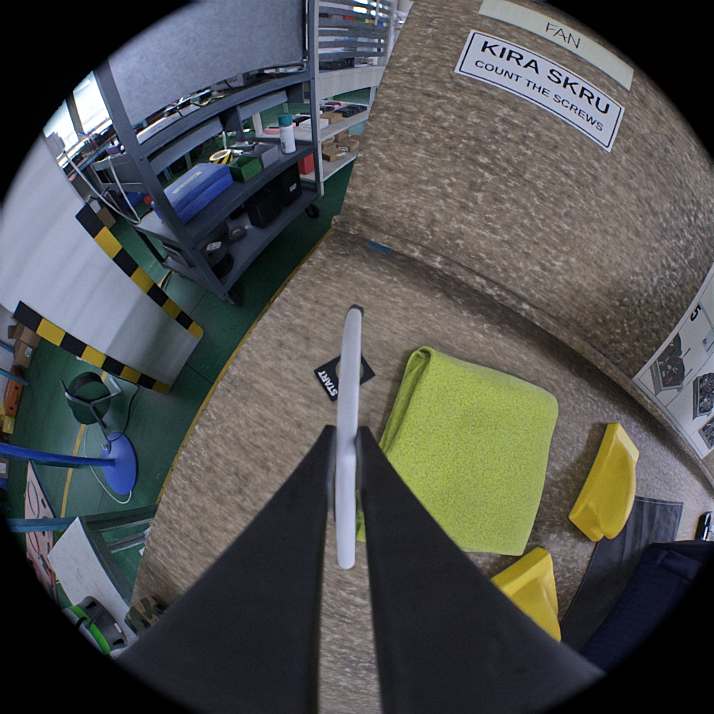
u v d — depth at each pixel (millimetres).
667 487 166
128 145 252
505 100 110
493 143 141
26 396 710
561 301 196
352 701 80
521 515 157
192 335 959
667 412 178
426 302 231
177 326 847
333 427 98
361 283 233
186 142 460
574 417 201
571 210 145
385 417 192
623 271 147
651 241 114
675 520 139
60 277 285
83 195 967
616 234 133
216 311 1089
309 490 56
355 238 254
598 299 175
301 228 1303
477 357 216
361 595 140
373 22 528
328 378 198
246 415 184
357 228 220
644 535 142
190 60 201
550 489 176
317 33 425
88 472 707
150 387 796
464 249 210
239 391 190
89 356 464
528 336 228
